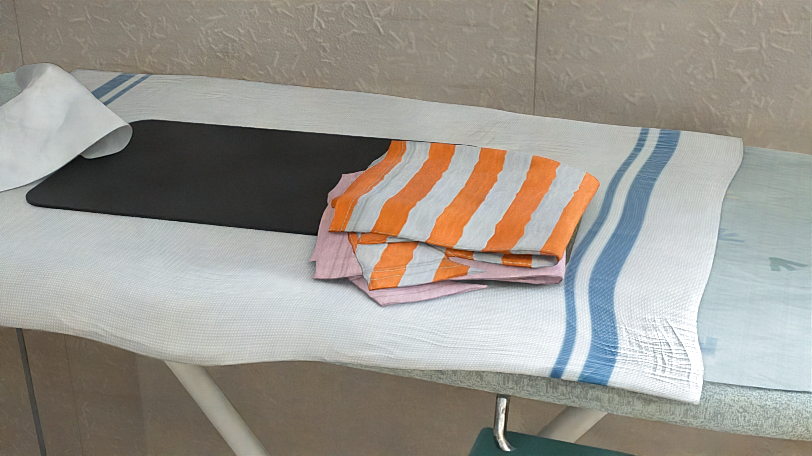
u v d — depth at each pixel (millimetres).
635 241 724
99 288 674
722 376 581
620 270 687
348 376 1190
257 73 1082
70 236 739
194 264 700
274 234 740
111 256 708
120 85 1031
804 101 925
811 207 773
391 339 614
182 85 1028
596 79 975
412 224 694
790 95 927
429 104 972
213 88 1019
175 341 645
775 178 820
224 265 699
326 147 877
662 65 952
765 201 783
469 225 693
